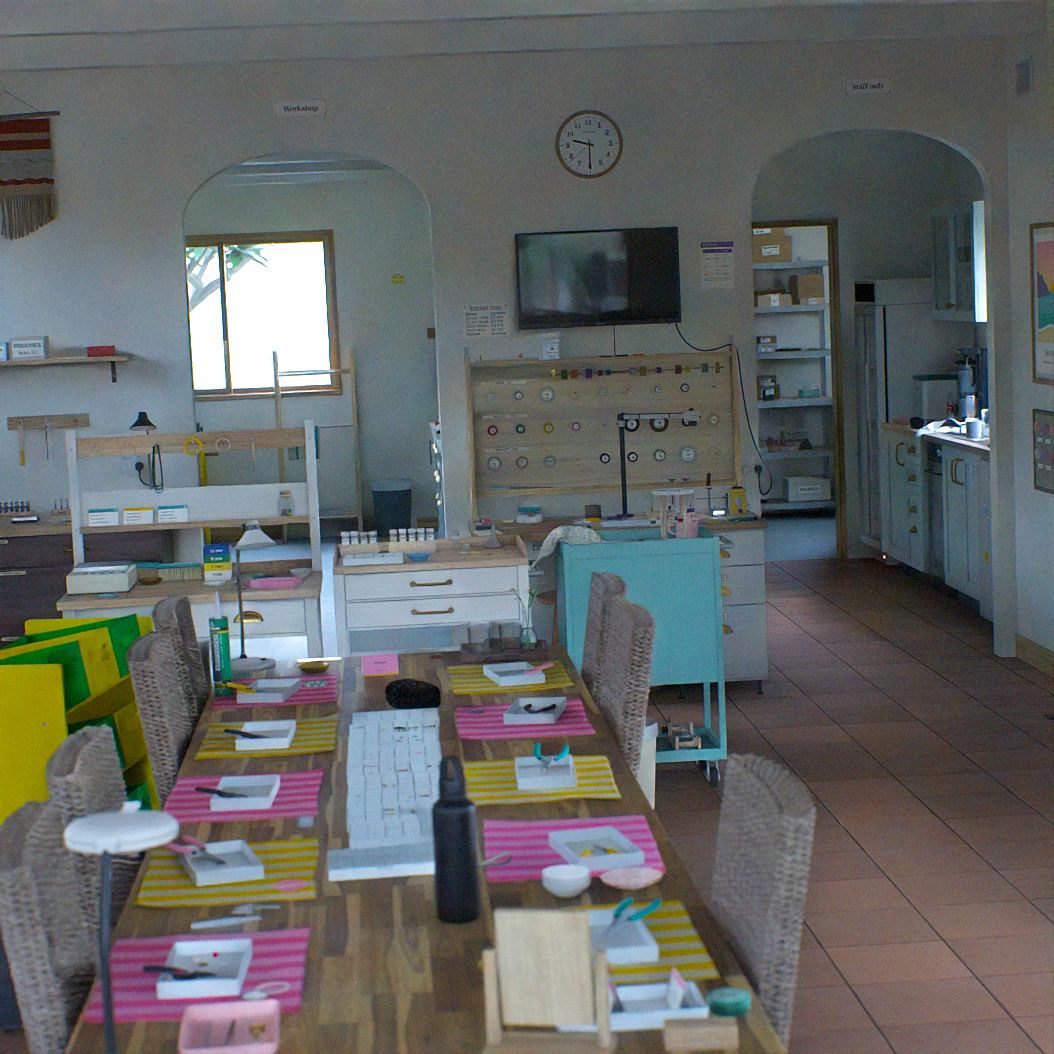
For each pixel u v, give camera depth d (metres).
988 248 10.300
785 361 17.083
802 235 16.994
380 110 9.987
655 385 10.174
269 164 14.206
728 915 3.744
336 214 16.736
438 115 10.006
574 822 4.429
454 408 10.145
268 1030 3.246
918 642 10.962
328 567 15.044
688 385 10.154
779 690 9.857
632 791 4.685
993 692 9.591
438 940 3.672
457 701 5.798
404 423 16.930
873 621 11.682
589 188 10.086
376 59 9.963
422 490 16.991
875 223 14.079
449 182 10.040
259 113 9.951
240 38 9.307
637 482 10.214
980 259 12.392
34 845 3.506
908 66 10.129
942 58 10.136
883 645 10.920
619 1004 3.260
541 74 10.019
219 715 5.750
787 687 9.921
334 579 7.802
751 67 10.081
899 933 6.165
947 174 14.067
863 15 9.475
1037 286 9.798
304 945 3.671
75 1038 3.261
